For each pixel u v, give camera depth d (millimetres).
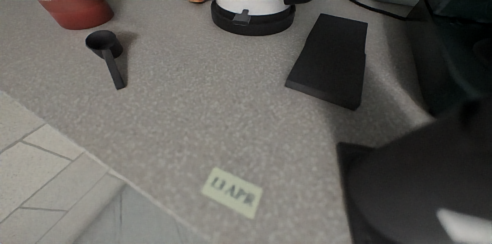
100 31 235
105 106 190
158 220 879
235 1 261
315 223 124
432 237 87
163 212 901
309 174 146
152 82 216
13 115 473
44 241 691
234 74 227
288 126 176
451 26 224
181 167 148
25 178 553
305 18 338
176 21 323
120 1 381
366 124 179
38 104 191
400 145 98
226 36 290
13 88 206
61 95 200
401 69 239
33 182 578
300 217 126
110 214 893
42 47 262
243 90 209
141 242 822
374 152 122
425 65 208
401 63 248
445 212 75
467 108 77
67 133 168
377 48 272
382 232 115
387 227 108
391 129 176
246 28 278
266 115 185
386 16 348
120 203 925
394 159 98
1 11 341
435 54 199
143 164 149
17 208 566
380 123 180
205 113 186
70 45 267
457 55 181
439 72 182
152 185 139
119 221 874
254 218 125
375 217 113
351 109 189
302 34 297
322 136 169
